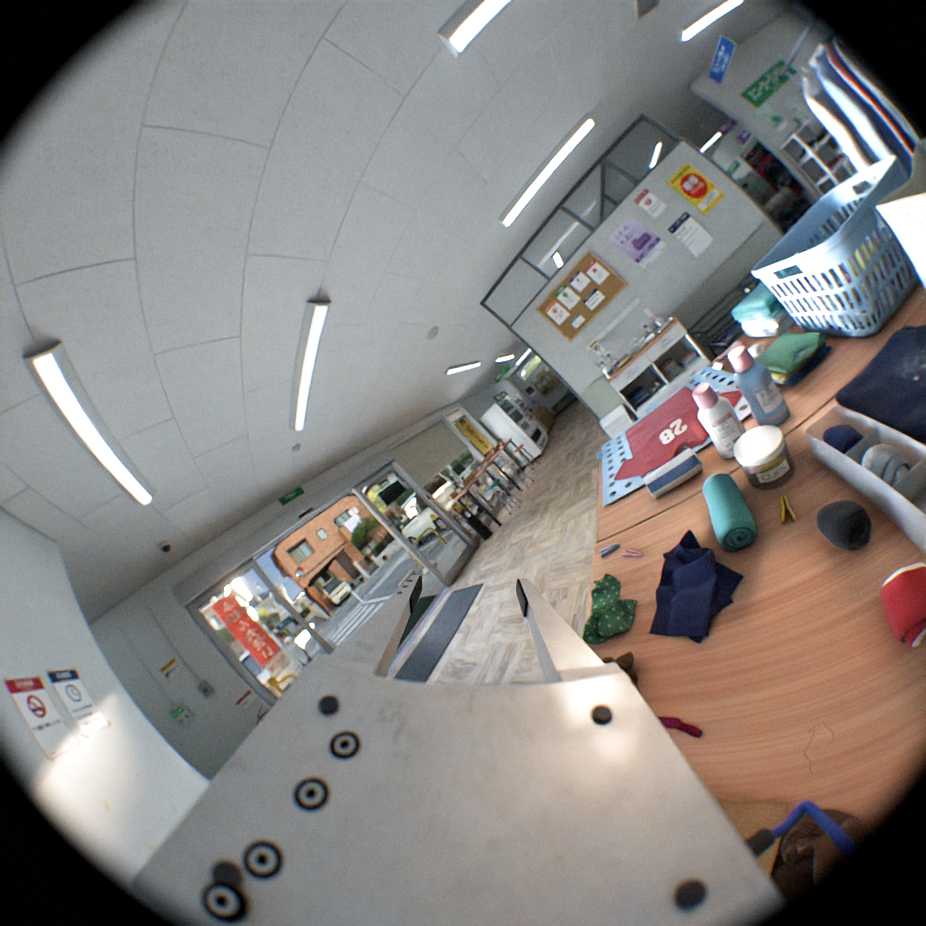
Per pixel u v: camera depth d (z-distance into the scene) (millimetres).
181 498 1199
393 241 1194
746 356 343
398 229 1135
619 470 863
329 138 468
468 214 1359
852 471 136
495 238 1808
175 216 316
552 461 4805
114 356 409
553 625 109
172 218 312
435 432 5274
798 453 257
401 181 852
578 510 2433
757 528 270
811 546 161
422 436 4964
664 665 245
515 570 2418
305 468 2687
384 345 2099
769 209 1530
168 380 710
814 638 90
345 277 1184
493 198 1335
